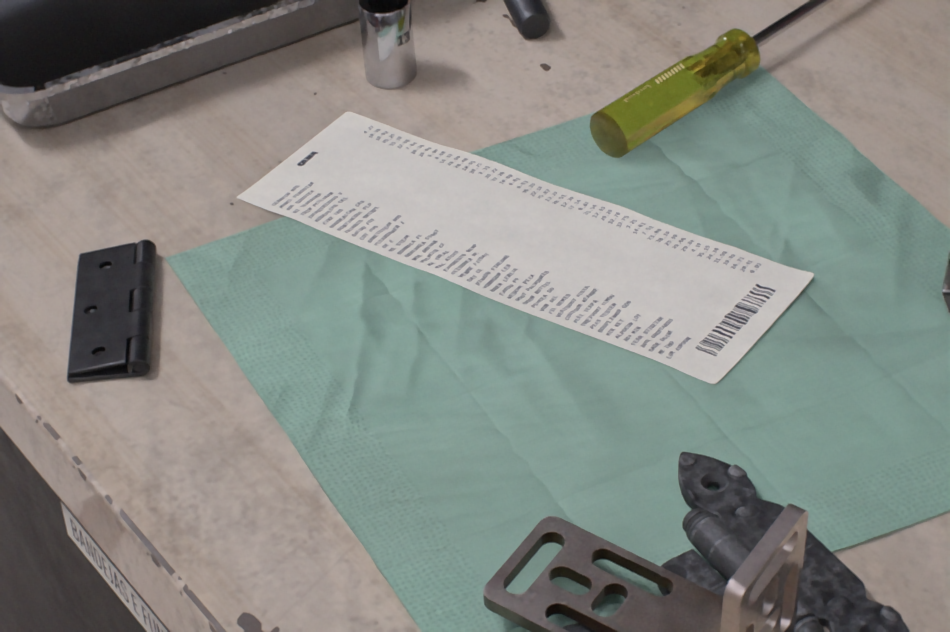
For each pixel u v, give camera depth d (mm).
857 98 1107
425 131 1109
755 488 912
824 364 965
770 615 809
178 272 1037
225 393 977
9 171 1106
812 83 1118
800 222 1036
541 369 973
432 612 874
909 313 986
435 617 872
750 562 781
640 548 892
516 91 1129
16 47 1183
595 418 948
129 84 1131
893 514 898
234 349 994
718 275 1011
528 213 1052
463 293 1014
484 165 1082
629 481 920
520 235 1040
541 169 1079
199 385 982
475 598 878
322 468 936
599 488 918
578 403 956
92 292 1024
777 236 1029
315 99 1135
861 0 1169
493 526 906
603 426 944
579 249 1031
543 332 990
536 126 1106
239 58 1158
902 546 887
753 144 1081
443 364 979
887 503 903
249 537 912
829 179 1059
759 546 785
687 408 948
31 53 1178
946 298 984
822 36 1148
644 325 989
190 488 935
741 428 939
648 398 955
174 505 929
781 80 1122
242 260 1041
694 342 980
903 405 943
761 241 1027
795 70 1127
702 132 1091
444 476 928
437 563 892
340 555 902
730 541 872
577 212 1050
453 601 878
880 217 1035
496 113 1116
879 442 929
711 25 1161
